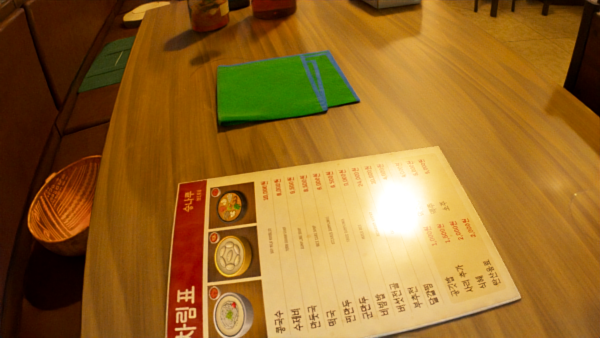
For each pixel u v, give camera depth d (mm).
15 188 622
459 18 796
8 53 634
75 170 718
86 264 336
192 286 323
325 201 400
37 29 797
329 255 350
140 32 804
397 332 293
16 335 512
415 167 436
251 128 501
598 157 450
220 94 547
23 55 714
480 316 302
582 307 296
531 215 383
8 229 560
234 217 384
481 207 394
